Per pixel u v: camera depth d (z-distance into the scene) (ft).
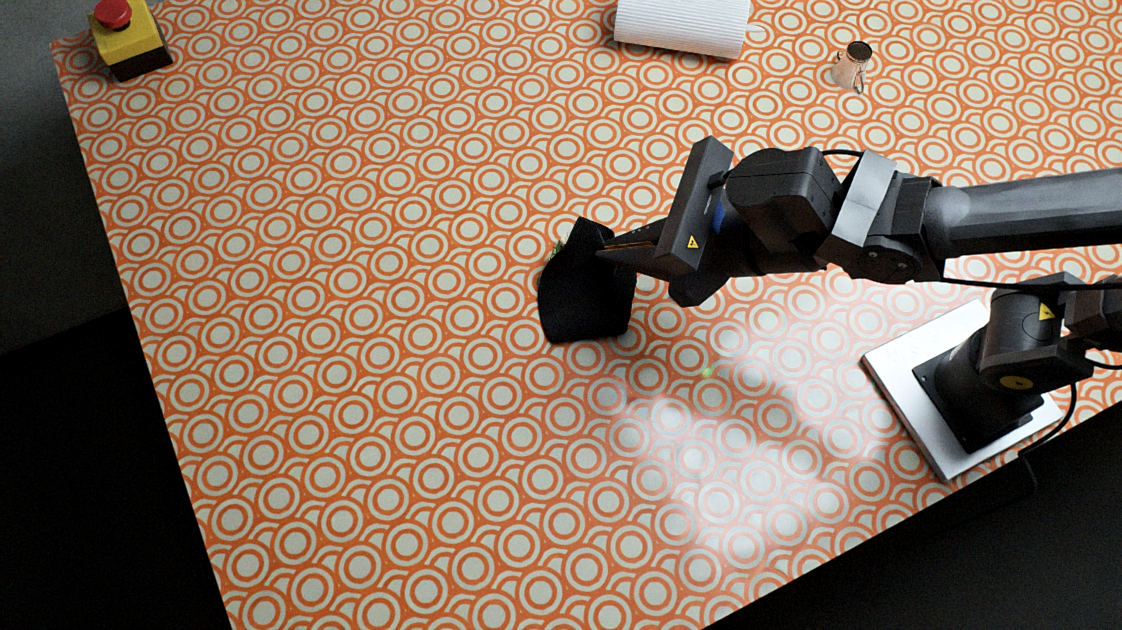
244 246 3.118
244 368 2.933
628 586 2.653
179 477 5.664
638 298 3.037
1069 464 5.699
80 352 6.012
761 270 2.452
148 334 2.982
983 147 3.289
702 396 2.895
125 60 3.325
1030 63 3.450
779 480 2.783
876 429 2.850
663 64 3.442
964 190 2.077
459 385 2.910
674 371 2.930
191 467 2.798
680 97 3.378
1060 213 1.888
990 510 3.016
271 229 3.146
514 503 2.754
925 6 3.566
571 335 2.934
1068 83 3.412
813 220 2.184
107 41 3.269
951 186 2.100
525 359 2.947
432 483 2.779
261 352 2.956
